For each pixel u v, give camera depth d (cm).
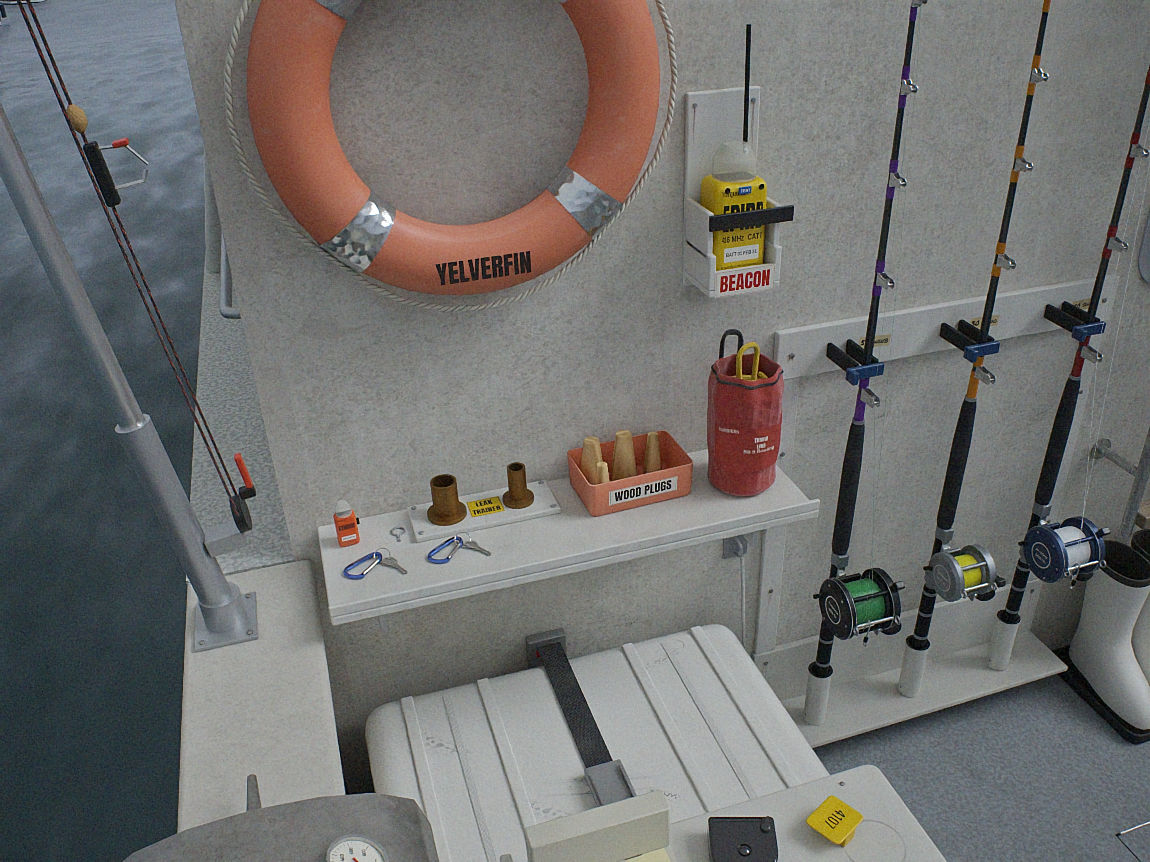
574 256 163.3
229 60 127.7
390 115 143.8
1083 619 239.4
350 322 157.1
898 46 162.7
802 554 212.4
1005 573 236.9
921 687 232.9
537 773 170.6
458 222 154.6
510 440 176.5
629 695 186.1
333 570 161.7
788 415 191.2
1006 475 220.4
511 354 168.5
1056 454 204.5
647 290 170.5
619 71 140.3
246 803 128.2
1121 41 175.2
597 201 148.2
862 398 180.5
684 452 176.6
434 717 183.0
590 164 146.4
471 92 145.7
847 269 180.9
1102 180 189.0
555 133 152.5
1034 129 178.6
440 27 140.0
